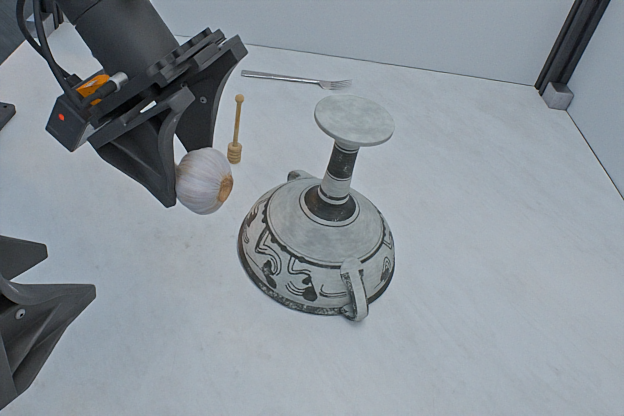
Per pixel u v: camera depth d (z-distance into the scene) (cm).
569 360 53.2
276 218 57.0
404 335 54.0
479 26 94.1
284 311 55.0
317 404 47.3
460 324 55.7
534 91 98.9
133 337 50.8
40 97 80.7
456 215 69.2
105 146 39.5
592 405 49.3
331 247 54.2
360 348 52.3
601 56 85.5
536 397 49.6
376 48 99.0
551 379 51.3
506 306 58.1
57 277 55.2
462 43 96.5
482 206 71.1
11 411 43.8
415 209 69.3
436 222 67.8
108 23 35.1
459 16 93.3
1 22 284.0
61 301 29.6
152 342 50.6
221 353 50.4
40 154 70.3
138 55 35.9
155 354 49.6
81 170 68.7
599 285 61.8
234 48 39.0
